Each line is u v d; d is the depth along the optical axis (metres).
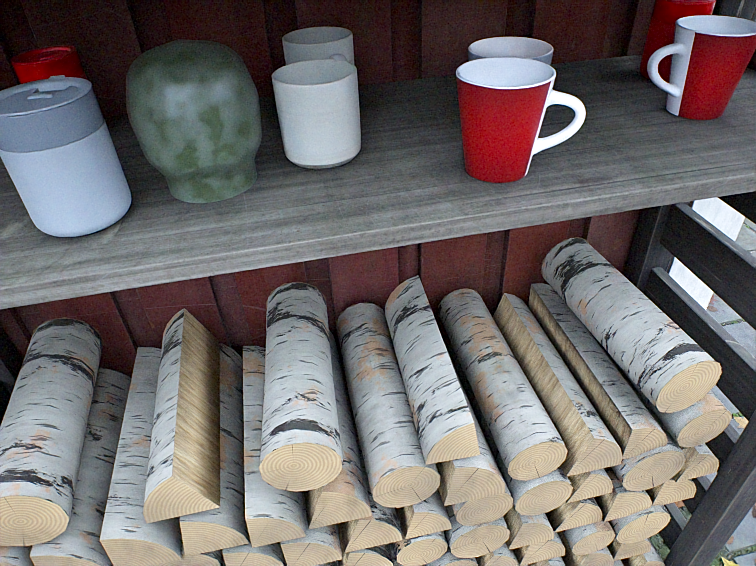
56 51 0.642
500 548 0.964
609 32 0.855
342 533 0.861
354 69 0.547
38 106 0.436
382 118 0.683
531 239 1.055
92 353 0.848
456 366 1.069
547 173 0.546
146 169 0.602
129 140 0.671
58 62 0.606
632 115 0.653
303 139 0.551
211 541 0.741
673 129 0.616
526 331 0.952
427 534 0.870
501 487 0.793
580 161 0.563
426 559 0.907
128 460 0.782
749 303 0.848
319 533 0.807
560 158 0.571
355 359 0.912
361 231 0.478
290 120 0.544
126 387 0.945
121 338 1.003
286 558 0.800
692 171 0.535
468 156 0.535
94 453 0.814
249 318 1.033
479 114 0.490
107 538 0.688
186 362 0.808
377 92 0.760
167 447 0.682
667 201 0.525
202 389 0.811
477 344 0.928
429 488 0.777
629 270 1.123
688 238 0.961
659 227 1.020
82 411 0.764
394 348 0.911
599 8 0.810
